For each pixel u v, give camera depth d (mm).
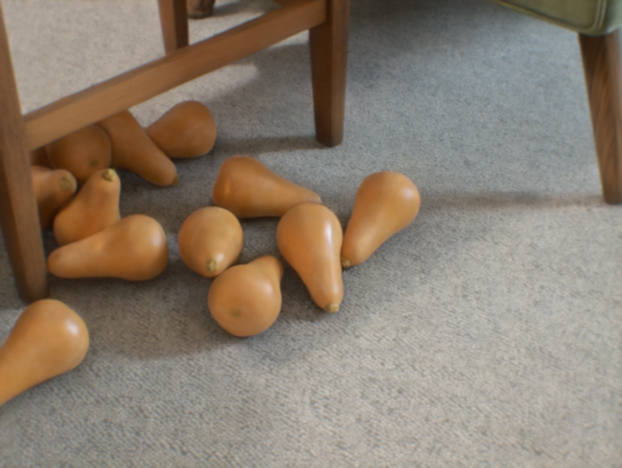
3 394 987
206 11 1643
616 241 1187
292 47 1566
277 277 1097
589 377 1020
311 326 1084
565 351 1049
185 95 1460
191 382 1024
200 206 1253
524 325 1080
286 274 1151
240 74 1504
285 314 1100
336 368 1036
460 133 1371
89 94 1060
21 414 995
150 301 1120
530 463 938
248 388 1017
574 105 1421
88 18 1654
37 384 1026
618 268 1149
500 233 1202
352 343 1063
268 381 1023
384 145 1351
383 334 1073
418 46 1562
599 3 1105
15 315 1106
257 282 1041
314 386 1017
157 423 983
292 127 1390
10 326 1092
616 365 1032
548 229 1206
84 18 1655
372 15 1646
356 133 1375
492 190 1269
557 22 1153
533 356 1044
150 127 1310
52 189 1136
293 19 1210
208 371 1036
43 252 1093
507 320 1086
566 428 970
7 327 1091
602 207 1238
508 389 1010
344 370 1034
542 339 1063
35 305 1013
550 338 1064
